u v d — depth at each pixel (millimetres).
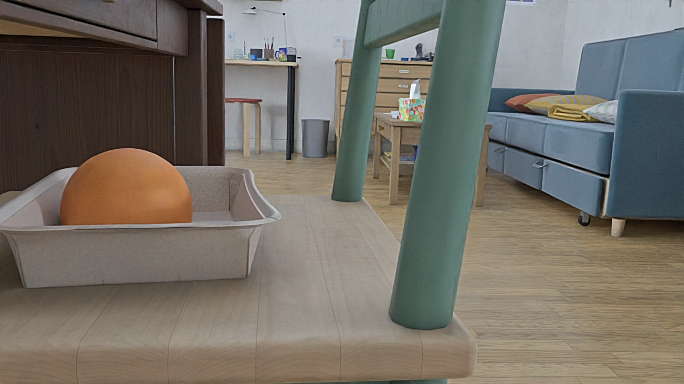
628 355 1325
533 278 1849
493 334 1412
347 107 631
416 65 4346
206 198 566
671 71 3092
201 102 1138
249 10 4712
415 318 308
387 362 295
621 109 2339
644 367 1269
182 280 368
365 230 516
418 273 305
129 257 351
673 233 2535
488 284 1776
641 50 3399
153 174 439
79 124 1255
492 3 284
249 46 4879
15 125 1249
